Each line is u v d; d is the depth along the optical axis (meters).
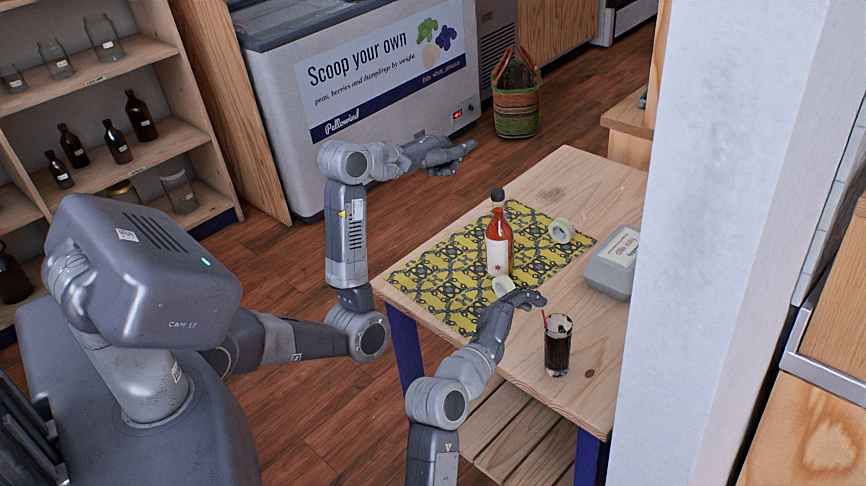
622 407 0.862
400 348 1.396
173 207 2.893
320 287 2.526
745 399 0.943
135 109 2.577
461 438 1.485
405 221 2.838
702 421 0.762
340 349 1.007
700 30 0.521
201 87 2.774
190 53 2.669
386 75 2.817
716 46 0.518
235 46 2.352
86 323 0.481
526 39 3.600
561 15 3.763
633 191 1.470
